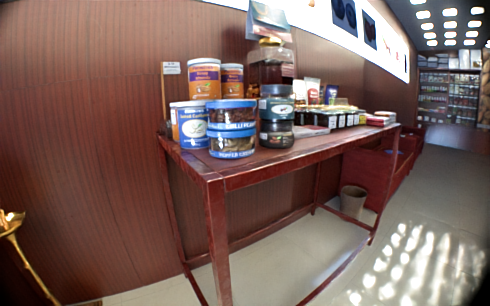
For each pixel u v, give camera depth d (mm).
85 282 710
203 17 806
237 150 386
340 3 1369
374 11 1813
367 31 1734
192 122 447
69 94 581
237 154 373
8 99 436
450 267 702
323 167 1613
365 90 1864
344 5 1408
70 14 501
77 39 547
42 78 504
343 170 1744
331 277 799
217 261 323
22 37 415
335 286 869
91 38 577
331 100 1166
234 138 384
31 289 522
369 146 2212
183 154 426
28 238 537
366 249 1101
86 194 685
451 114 3456
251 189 1190
